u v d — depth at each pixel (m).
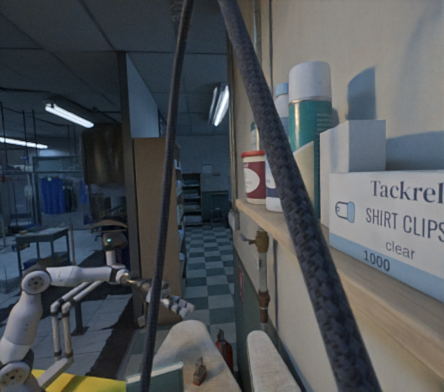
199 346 0.961
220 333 1.603
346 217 0.222
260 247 0.815
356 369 0.069
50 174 7.263
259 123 0.117
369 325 0.385
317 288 0.081
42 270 0.650
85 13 1.792
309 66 0.350
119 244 0.959
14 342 0.615
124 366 2.051
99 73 2.798
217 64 2.707
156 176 2.491
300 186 0.098
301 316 0.653
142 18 1.865
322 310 0.078
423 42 0.275
